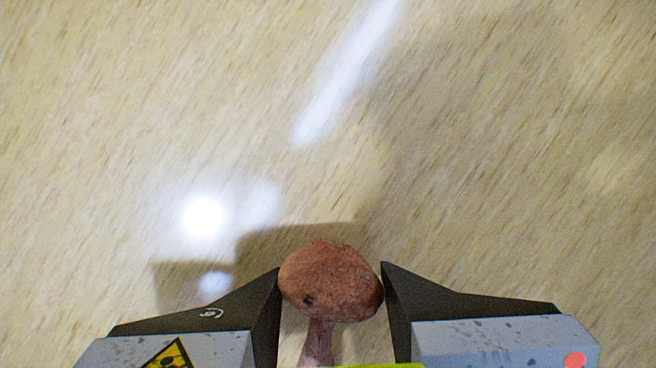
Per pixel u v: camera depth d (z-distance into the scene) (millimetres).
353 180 161
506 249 163
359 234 163
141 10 155
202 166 161
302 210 162
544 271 163
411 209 162
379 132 159
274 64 156
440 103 157
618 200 160
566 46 154
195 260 165
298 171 161
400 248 163
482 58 155
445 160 159
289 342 168
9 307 168
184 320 108
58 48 157
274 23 155
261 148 160
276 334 136
